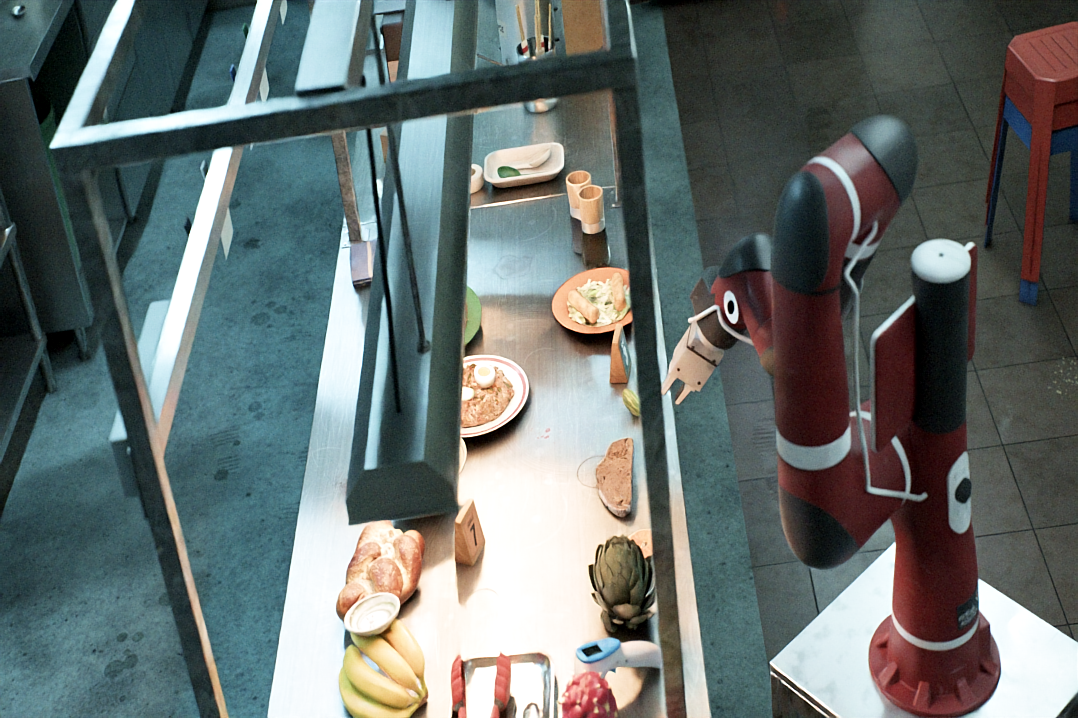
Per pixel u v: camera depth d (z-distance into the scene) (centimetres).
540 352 322.6
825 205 201.1
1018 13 611.1
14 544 454.3
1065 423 430.5
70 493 468.5
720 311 253.7
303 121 173.2
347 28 185.2
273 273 544.7
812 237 201.8
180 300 217.0
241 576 430.5
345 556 284.4
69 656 416.4
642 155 175.9
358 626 255.9
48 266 500.9
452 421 215.0
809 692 246.7
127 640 417.9
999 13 613.2
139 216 587.7
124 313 186.2
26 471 479.6
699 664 253.3
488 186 375.5
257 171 601.1
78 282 503.7
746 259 247.6
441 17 303.9
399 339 225.0
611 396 308.5
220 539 443.3
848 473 218.8
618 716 247.6
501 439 303.3
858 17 627.2
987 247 497.4
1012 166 530.4
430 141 267.5
